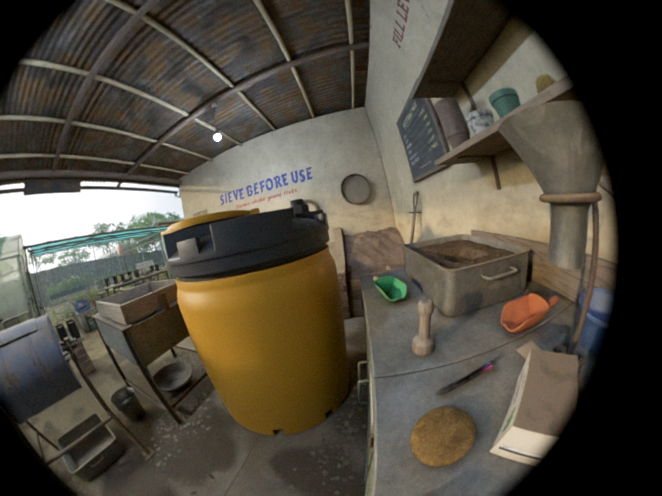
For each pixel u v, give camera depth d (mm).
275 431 783
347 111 2393
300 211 1129
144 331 833
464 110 485
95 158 1523
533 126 51
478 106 382
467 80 355
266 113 2300
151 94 1185
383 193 2479
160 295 995
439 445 103
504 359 166
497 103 200
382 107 1592
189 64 1045
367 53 1267
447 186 902
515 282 288
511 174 352
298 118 2631
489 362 178
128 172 2263
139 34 480
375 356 355
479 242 549
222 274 680
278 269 702
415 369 274
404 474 92
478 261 396
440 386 208
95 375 1120
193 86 1363
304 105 2288
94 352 1603
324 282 813
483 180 543
